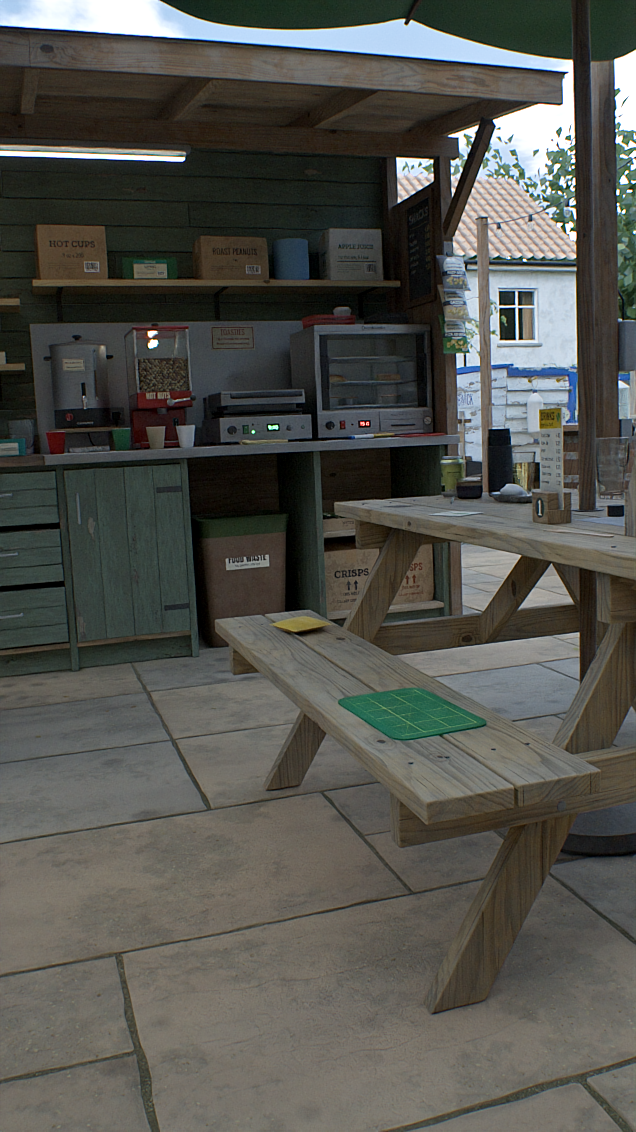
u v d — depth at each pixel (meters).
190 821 2.298
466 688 3.352
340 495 4.760
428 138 4.032
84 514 3.777
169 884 1.974
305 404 4.328
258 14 2.522
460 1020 1.467
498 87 3.224
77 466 3.765
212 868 2.040
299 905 1.860
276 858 2.073
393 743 1.490
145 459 3.815
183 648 4.029
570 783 1.320
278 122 4.165
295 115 4.004
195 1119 1.275
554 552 1.561
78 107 3.802
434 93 3.156
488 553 6.828
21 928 1.811
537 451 7.576
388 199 4.625
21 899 1.930
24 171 4.191
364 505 2.486
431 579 4.402
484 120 3.671
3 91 3.484
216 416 4.251
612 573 1.411
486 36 2.758
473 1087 1.313
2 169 4.153
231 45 2.931
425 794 1.276
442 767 1.374
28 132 3.536
